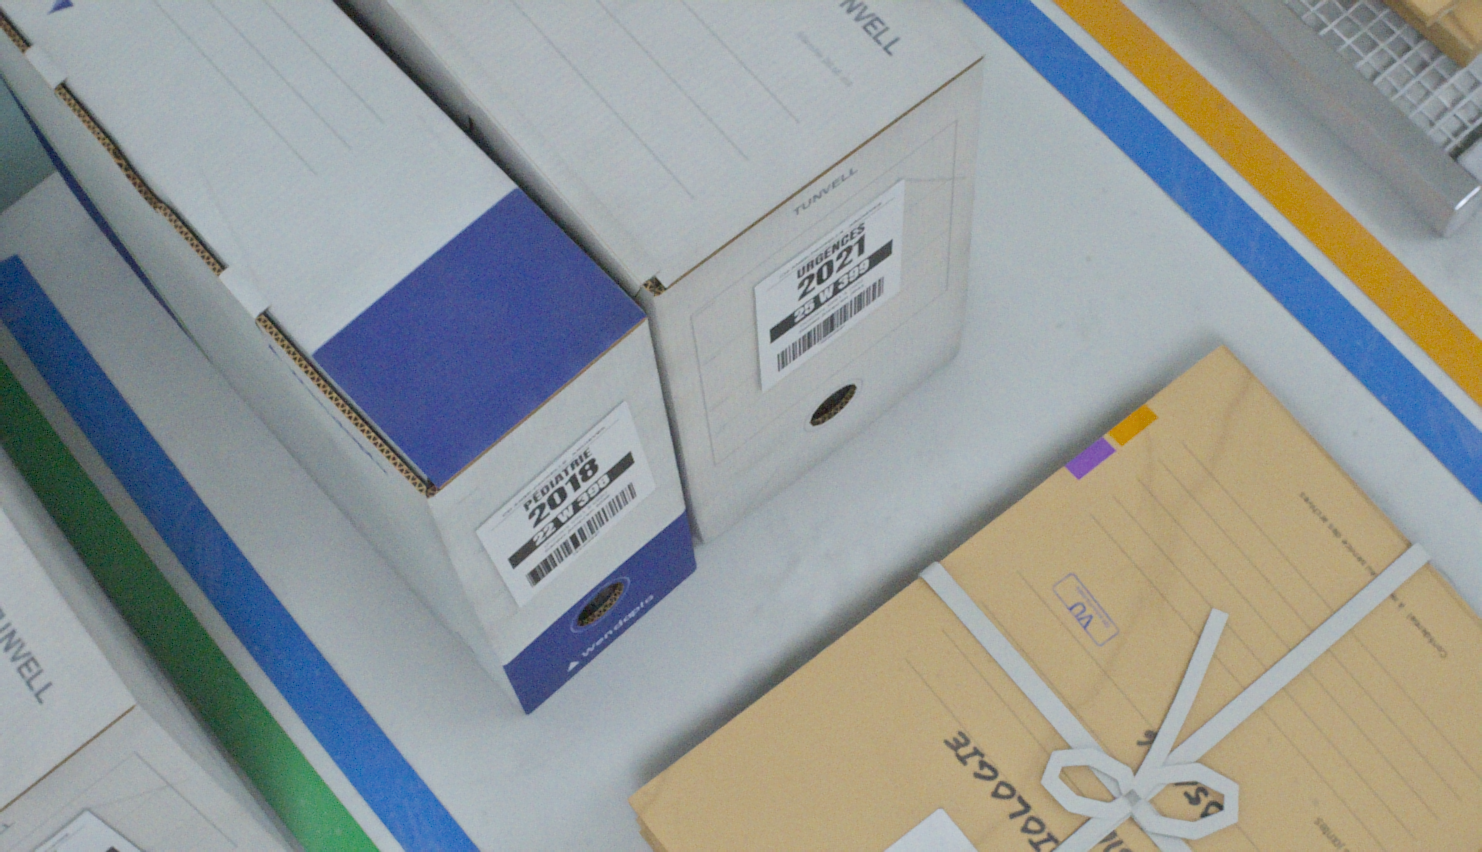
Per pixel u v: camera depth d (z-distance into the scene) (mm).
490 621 904
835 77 838
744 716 970
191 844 884
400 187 828
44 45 860
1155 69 1128
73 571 930
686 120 834
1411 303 1076
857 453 1060
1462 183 1066
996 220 1101
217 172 834
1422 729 953
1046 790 951
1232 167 1107
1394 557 982
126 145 841
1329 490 995
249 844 925
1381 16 1123
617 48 846
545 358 801
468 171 830
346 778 1012
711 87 838
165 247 909
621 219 820
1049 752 957
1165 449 1005
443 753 1015
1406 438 1052
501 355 802
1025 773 954
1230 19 1120
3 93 1093
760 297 868
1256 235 1092
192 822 869
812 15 848
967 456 1057
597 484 880
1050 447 1057
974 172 920
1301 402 1060
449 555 832
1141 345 1074
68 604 776
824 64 840
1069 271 1090
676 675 1024
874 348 993
